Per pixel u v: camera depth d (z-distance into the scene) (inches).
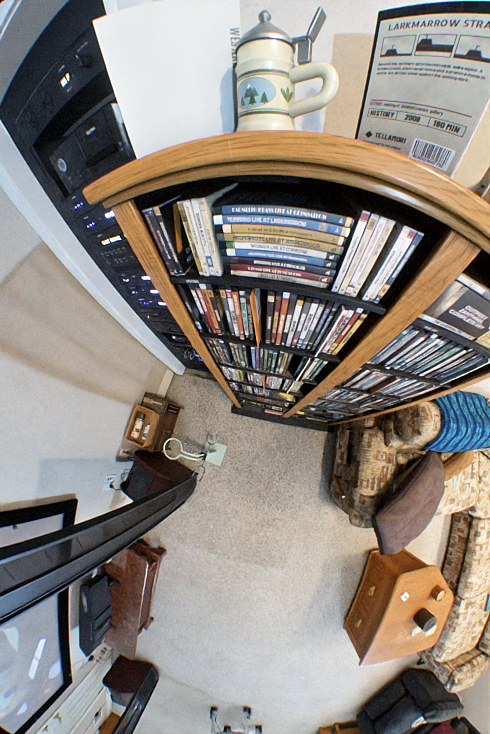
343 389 21.55
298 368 20.08
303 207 5.35
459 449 19.16
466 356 8.60
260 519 42.91
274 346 16.09
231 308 12.83
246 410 59.35
